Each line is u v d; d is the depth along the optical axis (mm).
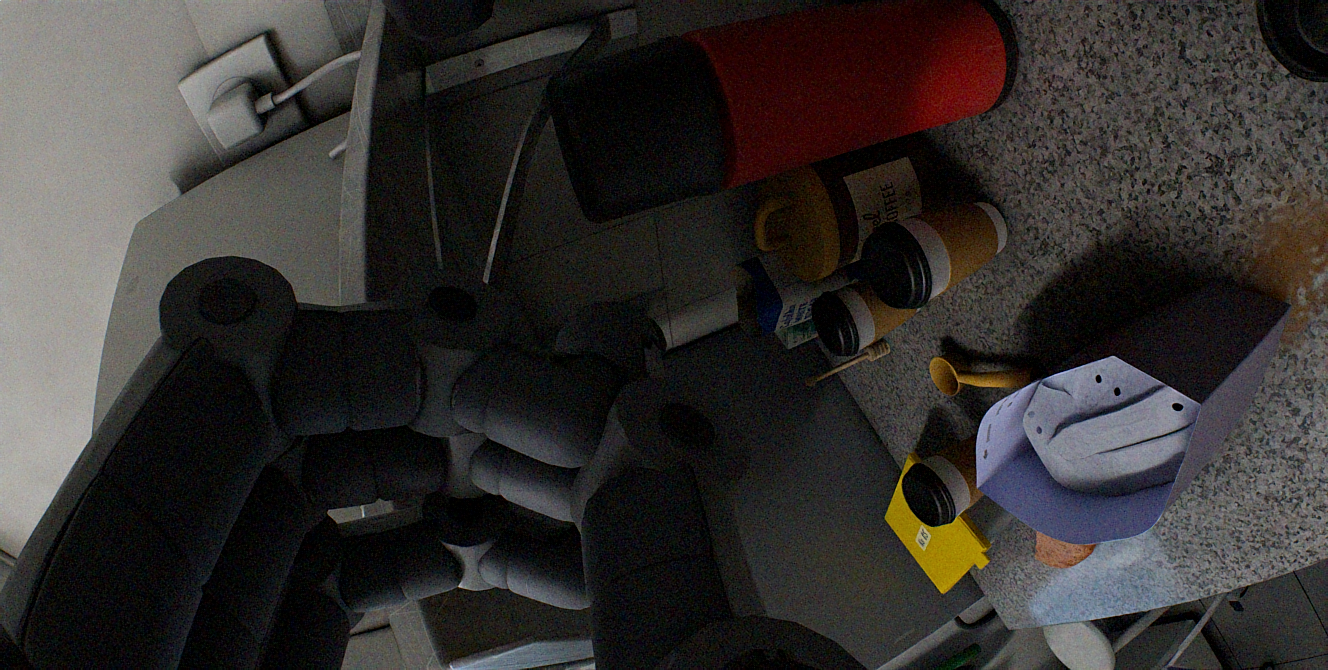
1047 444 368
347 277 133
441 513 70
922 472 456
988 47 322
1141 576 359
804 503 702
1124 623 1510
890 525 654
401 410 51
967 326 497
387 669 122
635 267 634
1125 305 326
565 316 633
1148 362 232
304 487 50
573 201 510
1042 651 1481
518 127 418
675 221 610
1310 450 209
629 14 391
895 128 323
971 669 1368
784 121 275
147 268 196
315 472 51
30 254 147
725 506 58
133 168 214
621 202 262
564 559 73
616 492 53
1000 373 444
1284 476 227
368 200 154
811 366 833
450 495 70
